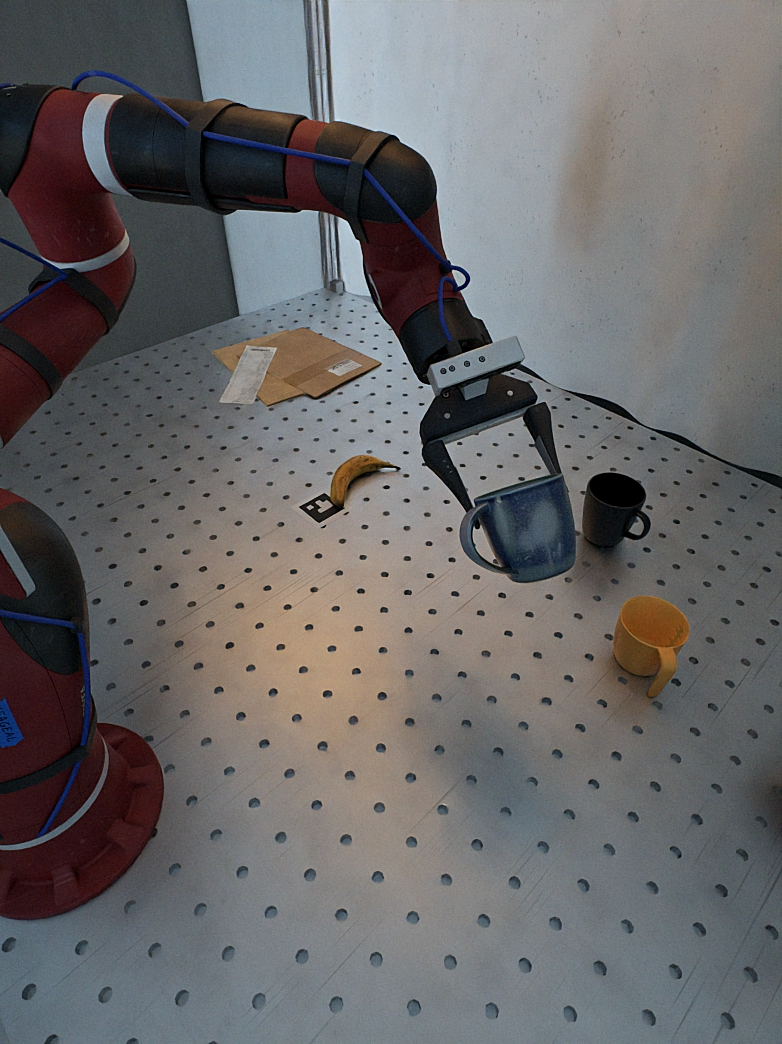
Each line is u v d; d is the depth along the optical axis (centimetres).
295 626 88.3
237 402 132.3
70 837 60.6
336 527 103.7
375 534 102.5
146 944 59.7
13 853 58.8
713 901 62.9
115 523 103.9
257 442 121.6
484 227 134.2
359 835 67.3
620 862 65.6
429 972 58.3
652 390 122.7
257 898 62.7
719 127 95.5
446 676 82.4
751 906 62.6
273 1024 55.4
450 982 57.7
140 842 65.6
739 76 90.6
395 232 57.9
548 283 130.0
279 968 58.4
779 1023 55.8
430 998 56.8
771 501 109.8
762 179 94.2
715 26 90.4
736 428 114.2
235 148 55.5
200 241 232.2
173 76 198.6
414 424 126.8
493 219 132.1
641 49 96.8
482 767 73.1
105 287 73.8
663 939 60.5
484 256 138.0
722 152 96.2
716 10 89.5
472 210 133.9
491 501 57.2
